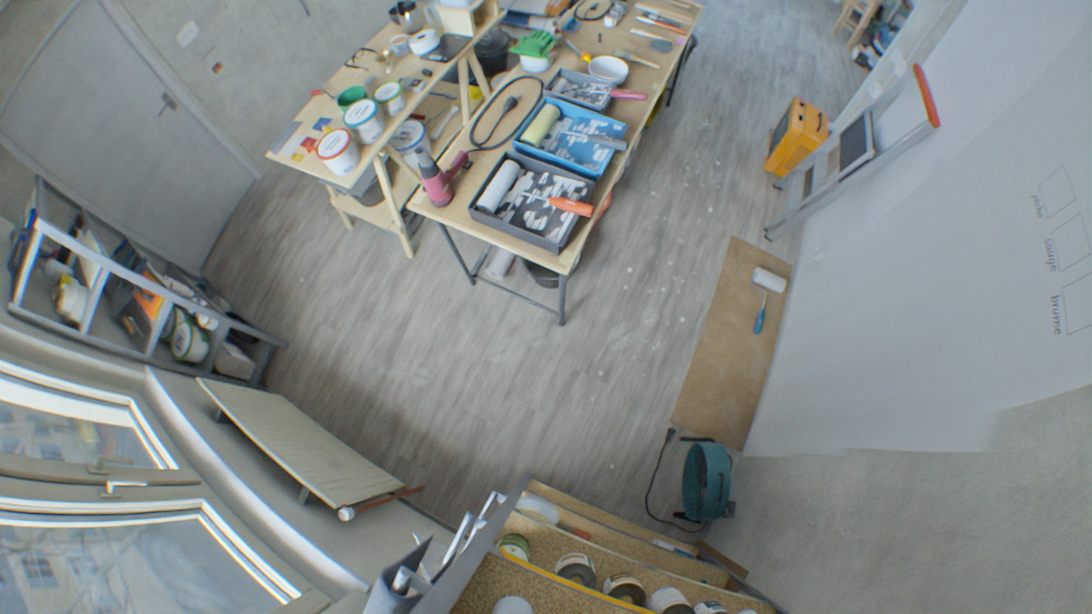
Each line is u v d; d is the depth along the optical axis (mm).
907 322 880
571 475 1715
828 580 734
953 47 660
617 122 1198
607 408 1796
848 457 939
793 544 982
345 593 785
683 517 1544
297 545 818
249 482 933
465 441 1764
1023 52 288
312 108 1403
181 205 1699
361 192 1548
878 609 507
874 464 805
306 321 1942
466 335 1904
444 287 1975
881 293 1072
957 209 712
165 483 669
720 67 2446
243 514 835
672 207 2082
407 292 1973
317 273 2021
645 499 1670
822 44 2656
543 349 1878
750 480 1500
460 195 1203
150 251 1382
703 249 2009
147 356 999
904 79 1008
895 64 1109
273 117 2072
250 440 1205
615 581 811
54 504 241
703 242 2020
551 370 1850
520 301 1946
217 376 1439
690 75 2406
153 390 936
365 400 1821
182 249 1835
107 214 1154
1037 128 324
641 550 1196
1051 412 270
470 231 1166
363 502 1366
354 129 1214
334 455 1387
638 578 861
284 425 1331
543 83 1335
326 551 834
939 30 732
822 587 739
